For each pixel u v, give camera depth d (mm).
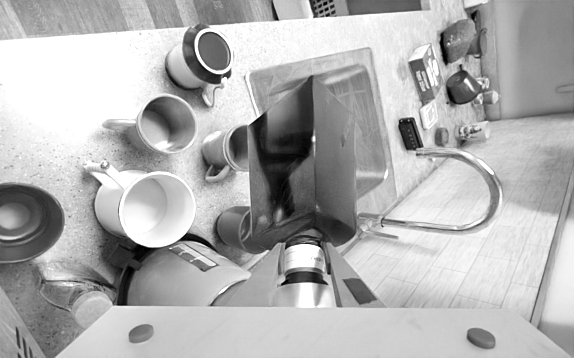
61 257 415
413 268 717
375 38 939
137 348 76
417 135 1035
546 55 1489
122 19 1279
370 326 82
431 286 646
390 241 853
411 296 635
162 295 385
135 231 470
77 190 426
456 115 1431
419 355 71
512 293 571
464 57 1488
